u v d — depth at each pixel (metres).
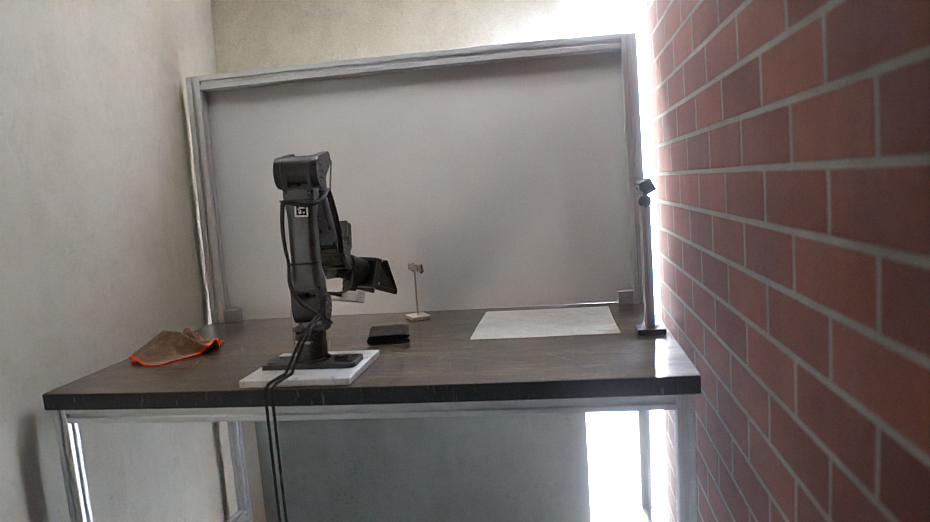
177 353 1.582
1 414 1.262
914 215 0.511
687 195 1.476
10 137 1.322
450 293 1.941
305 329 1.282
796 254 0.790
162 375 1.417
